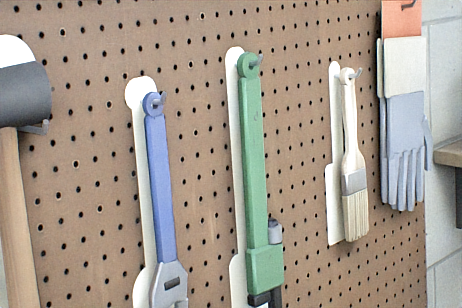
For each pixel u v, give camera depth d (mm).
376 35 1109
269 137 954
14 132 655
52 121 728
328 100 1036
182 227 858
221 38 883
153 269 831
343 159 1025
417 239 1230
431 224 1288
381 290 1163
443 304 1336
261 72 936
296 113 989
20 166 706
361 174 1040
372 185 1127
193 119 859
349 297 1103
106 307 789
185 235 862
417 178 1152
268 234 908
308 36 997
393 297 1189
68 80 738
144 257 821
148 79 808
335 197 1062
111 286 792
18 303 667
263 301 902
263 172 896
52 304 741
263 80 939
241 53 908
